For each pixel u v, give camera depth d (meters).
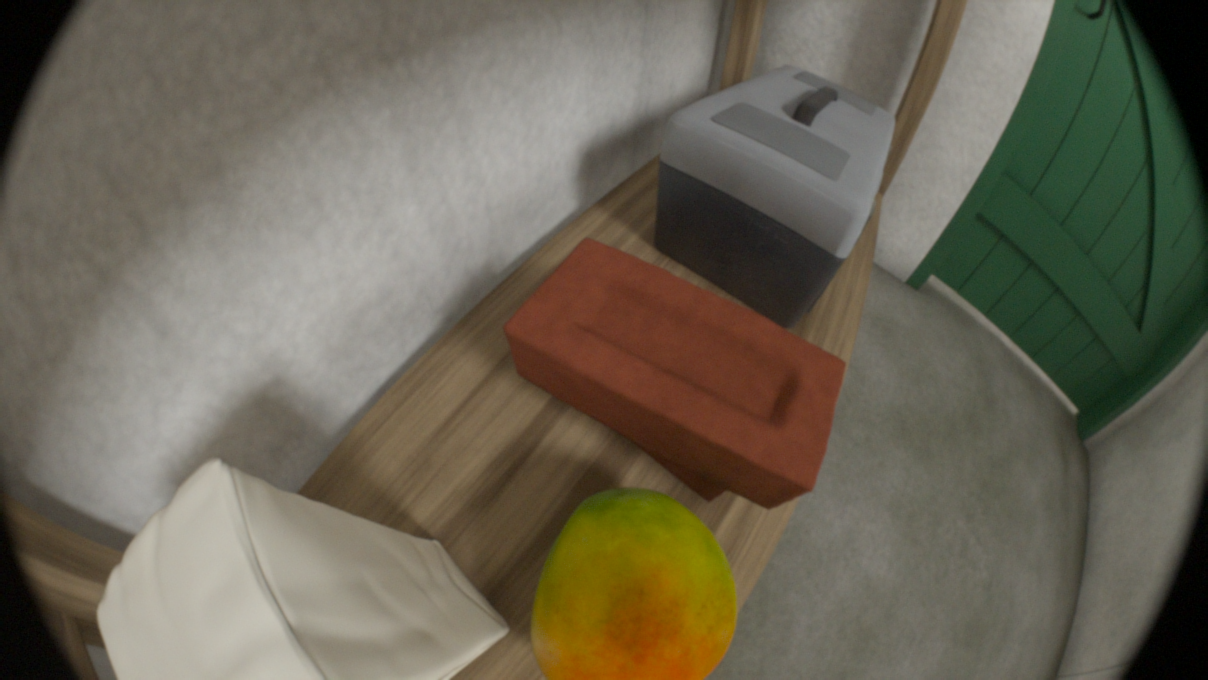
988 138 0.414
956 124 0.451
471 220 0.391
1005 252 0.563
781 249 0.338
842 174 0.283
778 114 0.342
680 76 0.579
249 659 0.052
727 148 0.307
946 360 0.650
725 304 0.260
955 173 0.516
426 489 0.306
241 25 0.103
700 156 0.330
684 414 0.216
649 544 0.196
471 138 0.326
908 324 0.700
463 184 0.353
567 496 0.311
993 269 0.612
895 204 0.665
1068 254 0.403
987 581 0.377
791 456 0.202
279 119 0.168
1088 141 0.237
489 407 0.352
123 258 0.103
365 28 0.177
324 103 0.190
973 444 0.538
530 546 0.286
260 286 0.217
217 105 0.123
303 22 0.137
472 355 0.382
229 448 0.233
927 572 0.417
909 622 0.375
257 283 0.214
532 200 0.460
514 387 0.364
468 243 0.407
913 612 0.383
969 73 0.361
